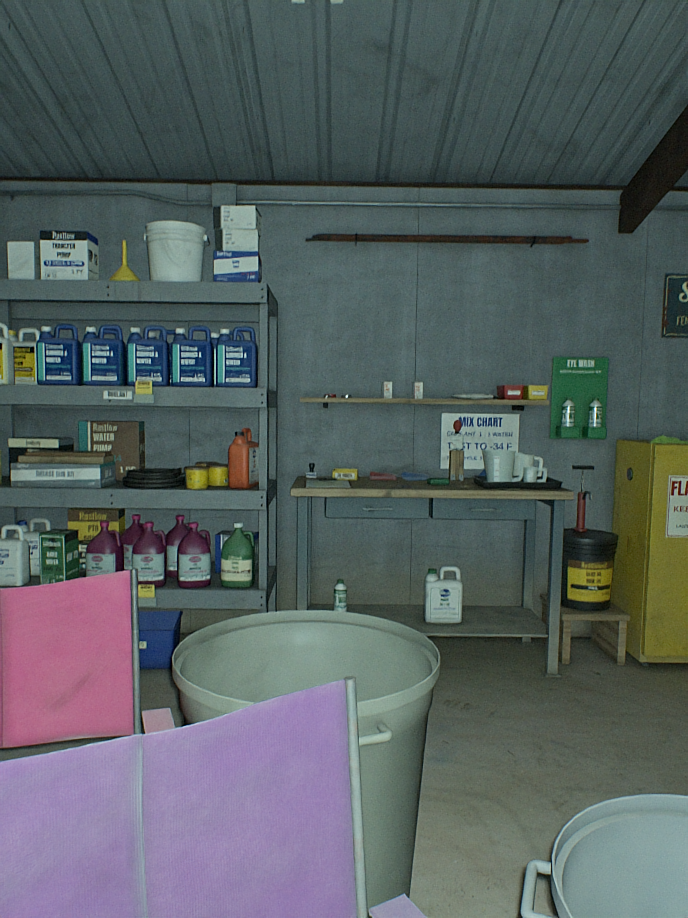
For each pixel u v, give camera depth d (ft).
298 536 10.611
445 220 11.896
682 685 10.518
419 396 11.694
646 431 12.238
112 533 10.627
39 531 11.256
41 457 10.441
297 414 12.188
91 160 11.683
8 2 8.335
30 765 2.463
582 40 8.831
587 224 11.911
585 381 12.114
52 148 11.207
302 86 9.718
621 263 11.972
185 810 2.797
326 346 12.083
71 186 11.822
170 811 2.772
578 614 11.229
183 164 11.606
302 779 2.986
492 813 7.142
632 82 9.576
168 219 11.878
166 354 10.276
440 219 11.894
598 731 8.985
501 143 10.943
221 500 10.338
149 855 2.740
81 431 11.362
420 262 11.959
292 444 12.236
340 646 6.148
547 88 9.697
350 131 10.689
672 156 10.008
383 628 5.986
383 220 11.892
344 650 6.120
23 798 2.486
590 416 11.972
